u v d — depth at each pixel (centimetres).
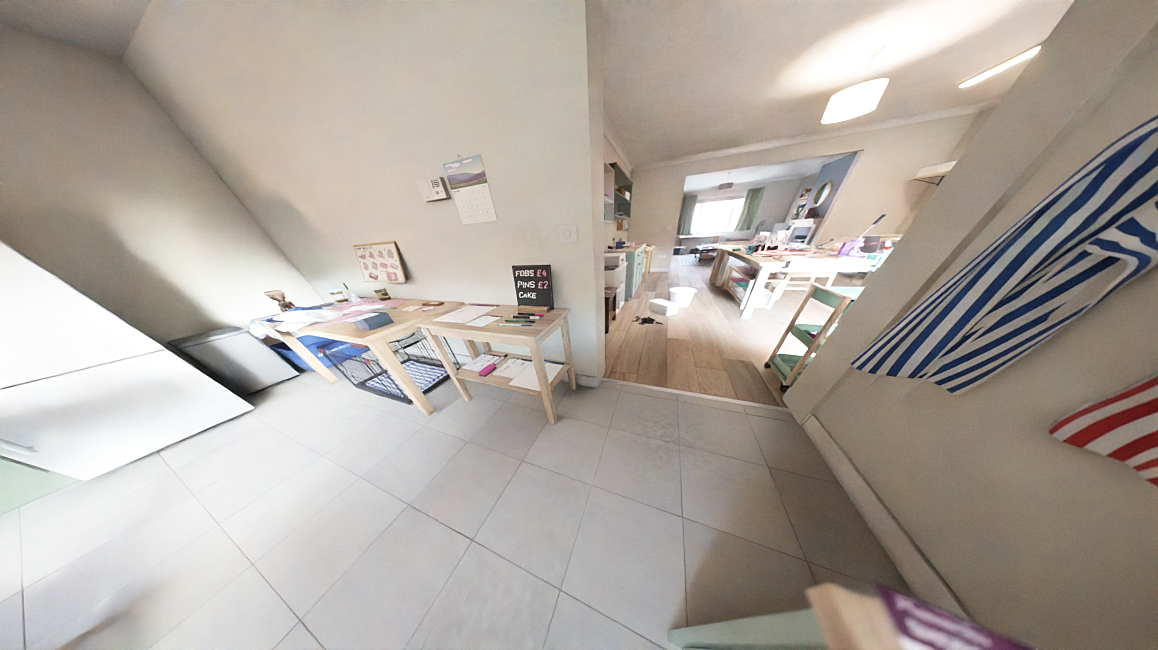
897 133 307.1
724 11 128.3
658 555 70.5
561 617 60.4
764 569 66.0
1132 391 32.8
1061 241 42.0
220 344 153.7
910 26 149.1
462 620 61.2
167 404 122.6
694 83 191.2
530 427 121.9
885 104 256.1
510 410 135.1
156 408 120.0
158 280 147.2
